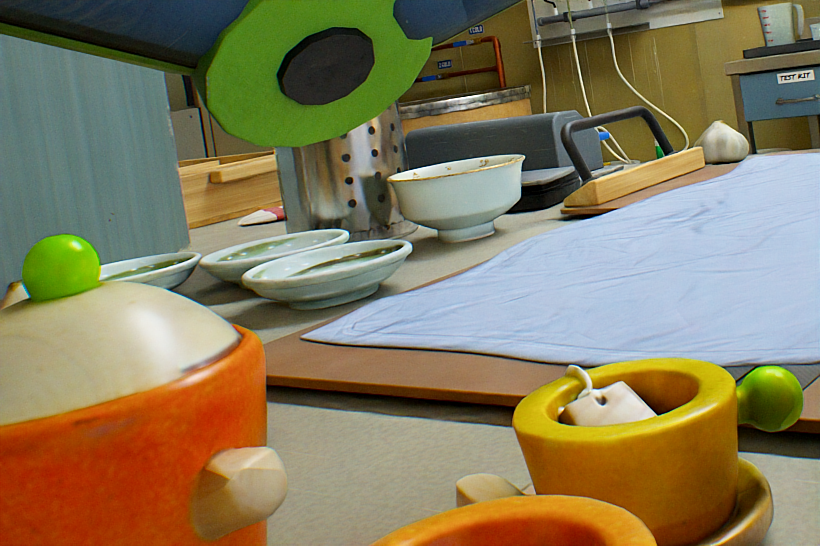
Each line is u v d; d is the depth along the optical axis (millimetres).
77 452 191
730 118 4076
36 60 839
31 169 827
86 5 53
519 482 305
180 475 203
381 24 65
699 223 629
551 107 4561
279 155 808
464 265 659
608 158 4419
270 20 60
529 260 591
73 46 57
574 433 231
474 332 446
